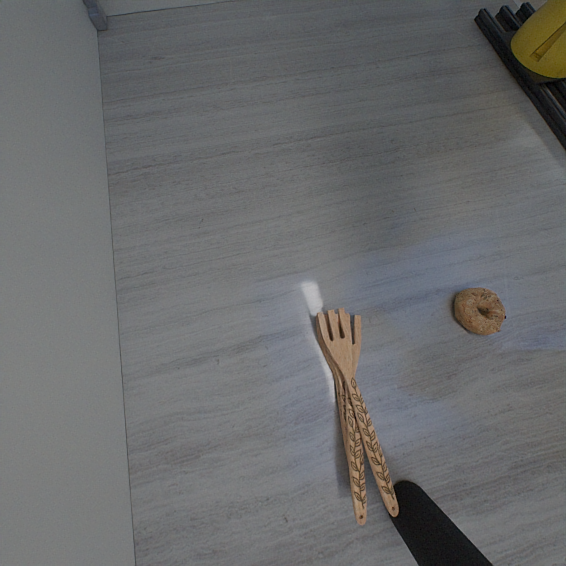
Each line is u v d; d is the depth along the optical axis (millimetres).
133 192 409
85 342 281
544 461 315
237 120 459
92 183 369
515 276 386
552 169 448
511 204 424
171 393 325
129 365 333
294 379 334
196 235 390
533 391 339
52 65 344
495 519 296
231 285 369
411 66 513
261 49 515
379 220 407
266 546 282
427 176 435
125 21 527
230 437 312
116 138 439
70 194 316
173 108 462
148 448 306
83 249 315
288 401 326
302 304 364
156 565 275
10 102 261
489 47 538
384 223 406
